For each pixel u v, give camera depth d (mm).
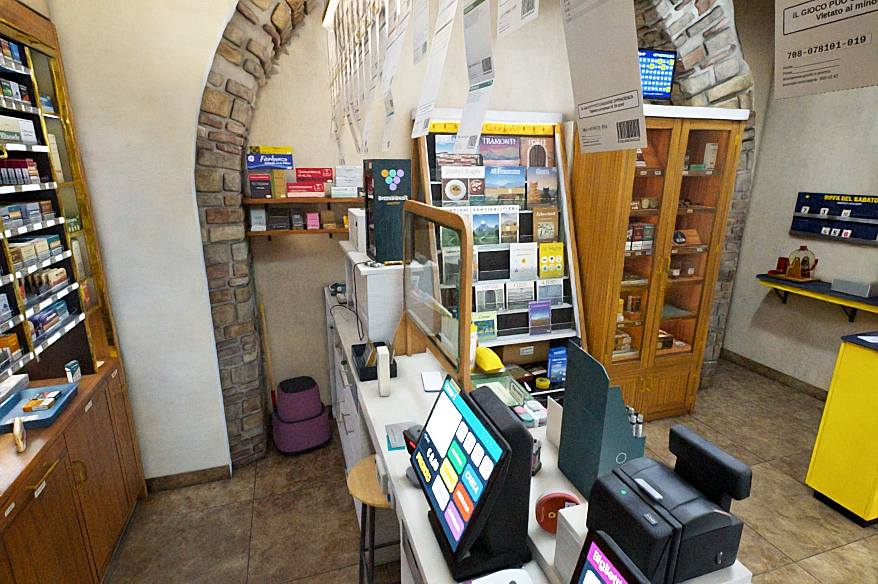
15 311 1619
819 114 3606
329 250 3156
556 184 3280
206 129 2364
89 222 2175
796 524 2459
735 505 2592
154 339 2462
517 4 505
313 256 3134
